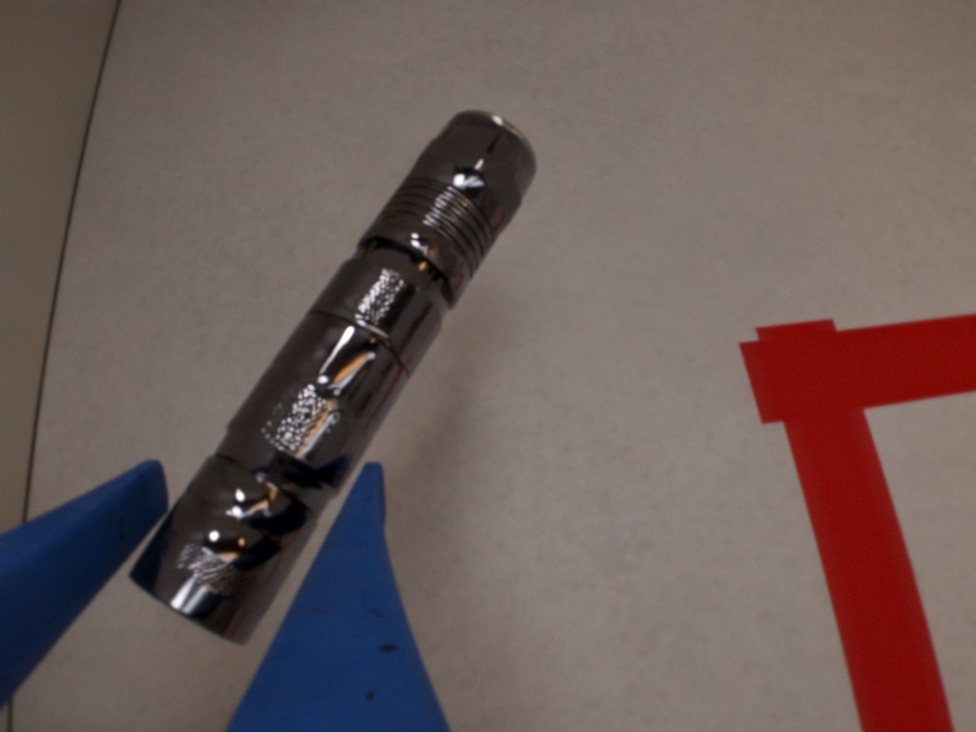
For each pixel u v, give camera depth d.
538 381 0.262
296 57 0.334
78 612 0.108
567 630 0.225
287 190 0.300
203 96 0.325
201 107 0.322
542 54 0.331
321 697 0.067
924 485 0.242
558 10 0.344
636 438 0.252
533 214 0.292
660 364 0.264
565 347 0.267
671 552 0.235
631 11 0.344
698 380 0.261
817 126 0.311
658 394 0.259
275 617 0.228
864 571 0.230
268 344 0.270
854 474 0.244
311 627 0.080
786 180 0.298
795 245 0.284
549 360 0.265
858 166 0.302
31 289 0.264
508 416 0.256
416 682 0.071
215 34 0.343
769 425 0.253
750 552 0.234
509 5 0.346
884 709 0.211
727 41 0.334
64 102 0.298
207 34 0.344
